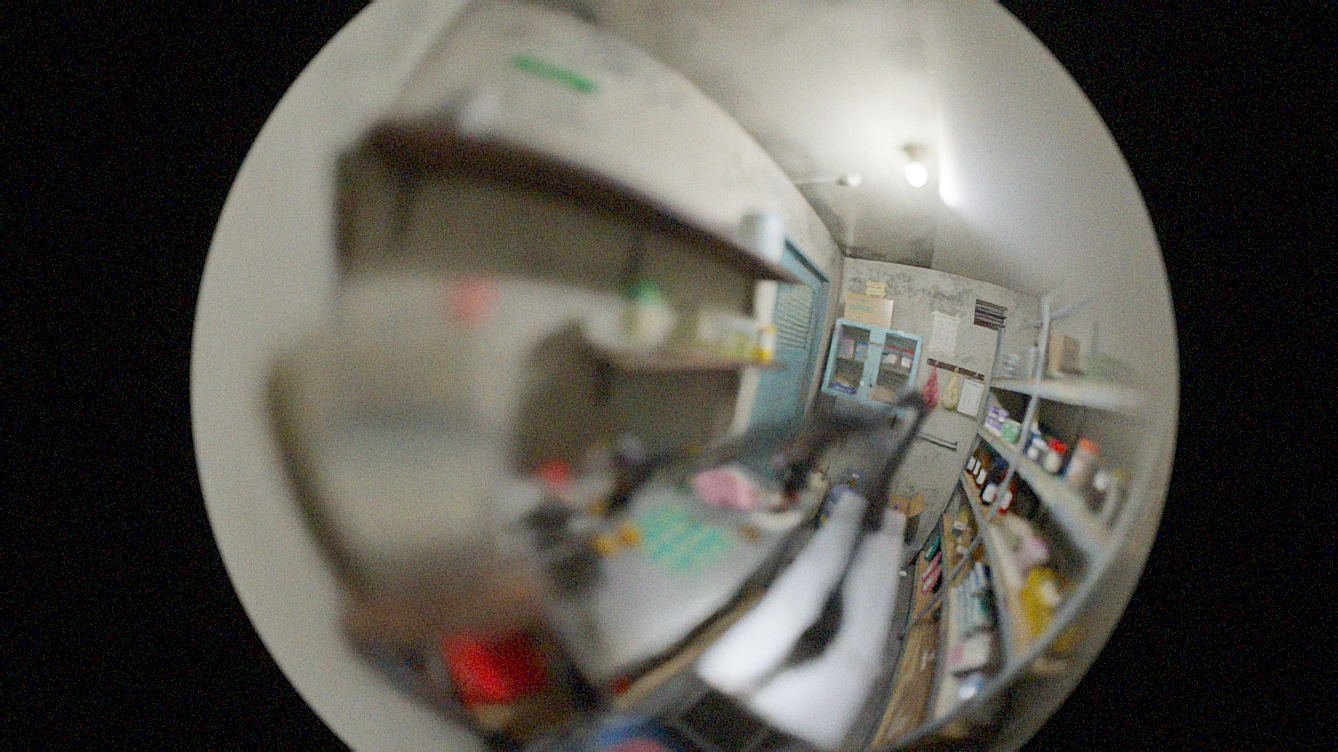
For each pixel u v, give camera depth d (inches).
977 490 39.41
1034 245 2.95
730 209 34.96
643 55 17.20
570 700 14.77
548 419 25.30
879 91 14.62
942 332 58.00
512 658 16.86
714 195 32.13
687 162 27.49
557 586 19.80
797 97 21.28
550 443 26.02
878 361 64.15
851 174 34.40
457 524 9.57
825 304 72.21
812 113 23.50
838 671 12.78
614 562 24.85
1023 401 38.48
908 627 33.36
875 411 32.14
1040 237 2.51
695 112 25.27
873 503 15.39
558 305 23.12
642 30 13.12
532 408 23.83
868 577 24.07
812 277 66.34
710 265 35.34
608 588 20.87
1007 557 17.15
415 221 11.90
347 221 7.34
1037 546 12.03
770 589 54.86
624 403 31.63
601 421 29.96
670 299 32.25
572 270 23.02
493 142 9.32
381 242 10.36
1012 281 35.67
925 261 55.02
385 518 6.68
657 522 32.68
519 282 19.94
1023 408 38.42
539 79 12.73
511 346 21.01
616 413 31.17
